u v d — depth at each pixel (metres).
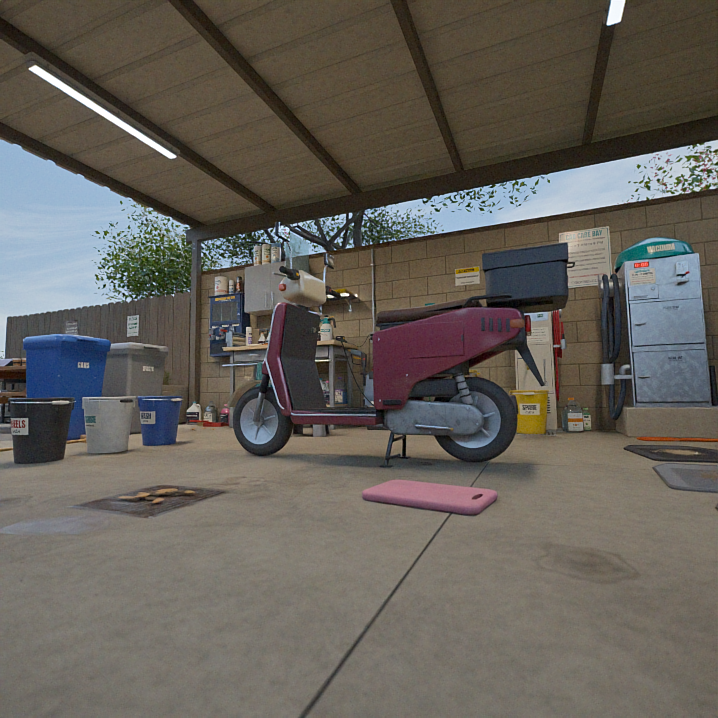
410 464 2.128
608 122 3.823
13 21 2.722
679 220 3.742
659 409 3.163
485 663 0.561
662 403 3.208
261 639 0.624
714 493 1.457
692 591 0.755
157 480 1.823
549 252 1.818
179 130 3.839
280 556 0.942
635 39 2.935
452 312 1.976
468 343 1.937
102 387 3.814
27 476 1.973
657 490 1.510
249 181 4.765
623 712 0.474
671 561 0.886
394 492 1.411
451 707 0.484
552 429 3.738
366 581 0.810
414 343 2.028
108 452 2.761
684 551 0.940
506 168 4.230
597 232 3.973
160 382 4.379
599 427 3.861
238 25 2.765
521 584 0.789
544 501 1.378
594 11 2.742
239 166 4.451
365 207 4.822
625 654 0.577
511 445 2.823
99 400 2.741
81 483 1.788
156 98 3.435
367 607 0.712
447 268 4.510
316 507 1.345
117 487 1.695
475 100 3.503
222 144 4.060
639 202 3.855
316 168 4.554
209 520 1.223
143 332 6.185
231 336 4.827
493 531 1.089
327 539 1.047
